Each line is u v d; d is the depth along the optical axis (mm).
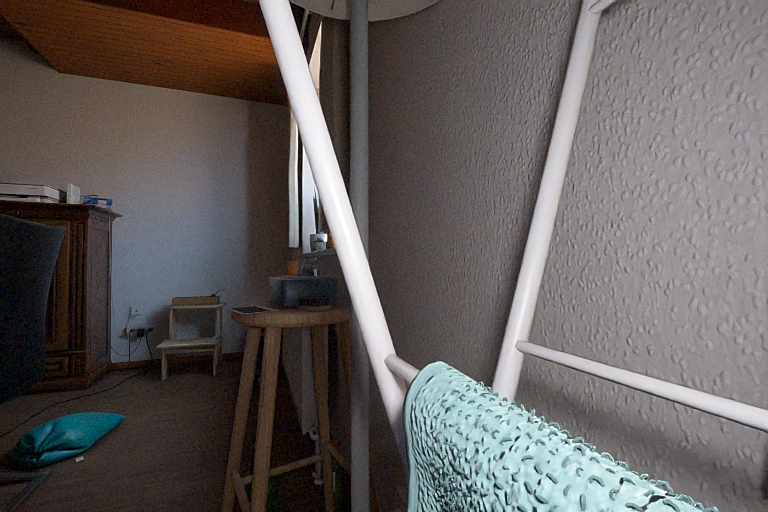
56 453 1380
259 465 681
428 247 688
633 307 315
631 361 316
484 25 522
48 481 1264
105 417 1647
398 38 837
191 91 2855
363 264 165
